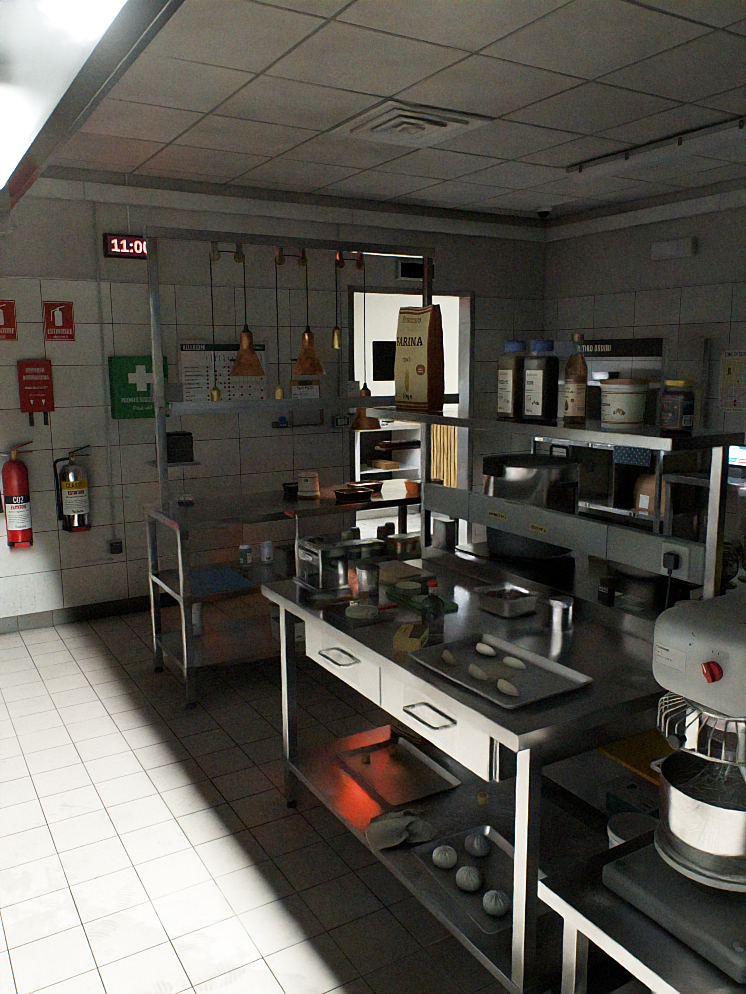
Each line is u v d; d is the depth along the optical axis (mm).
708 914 1550
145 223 4957
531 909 1818
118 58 1132
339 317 5706
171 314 5114
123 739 3501
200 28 2738
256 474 5568
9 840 2770
